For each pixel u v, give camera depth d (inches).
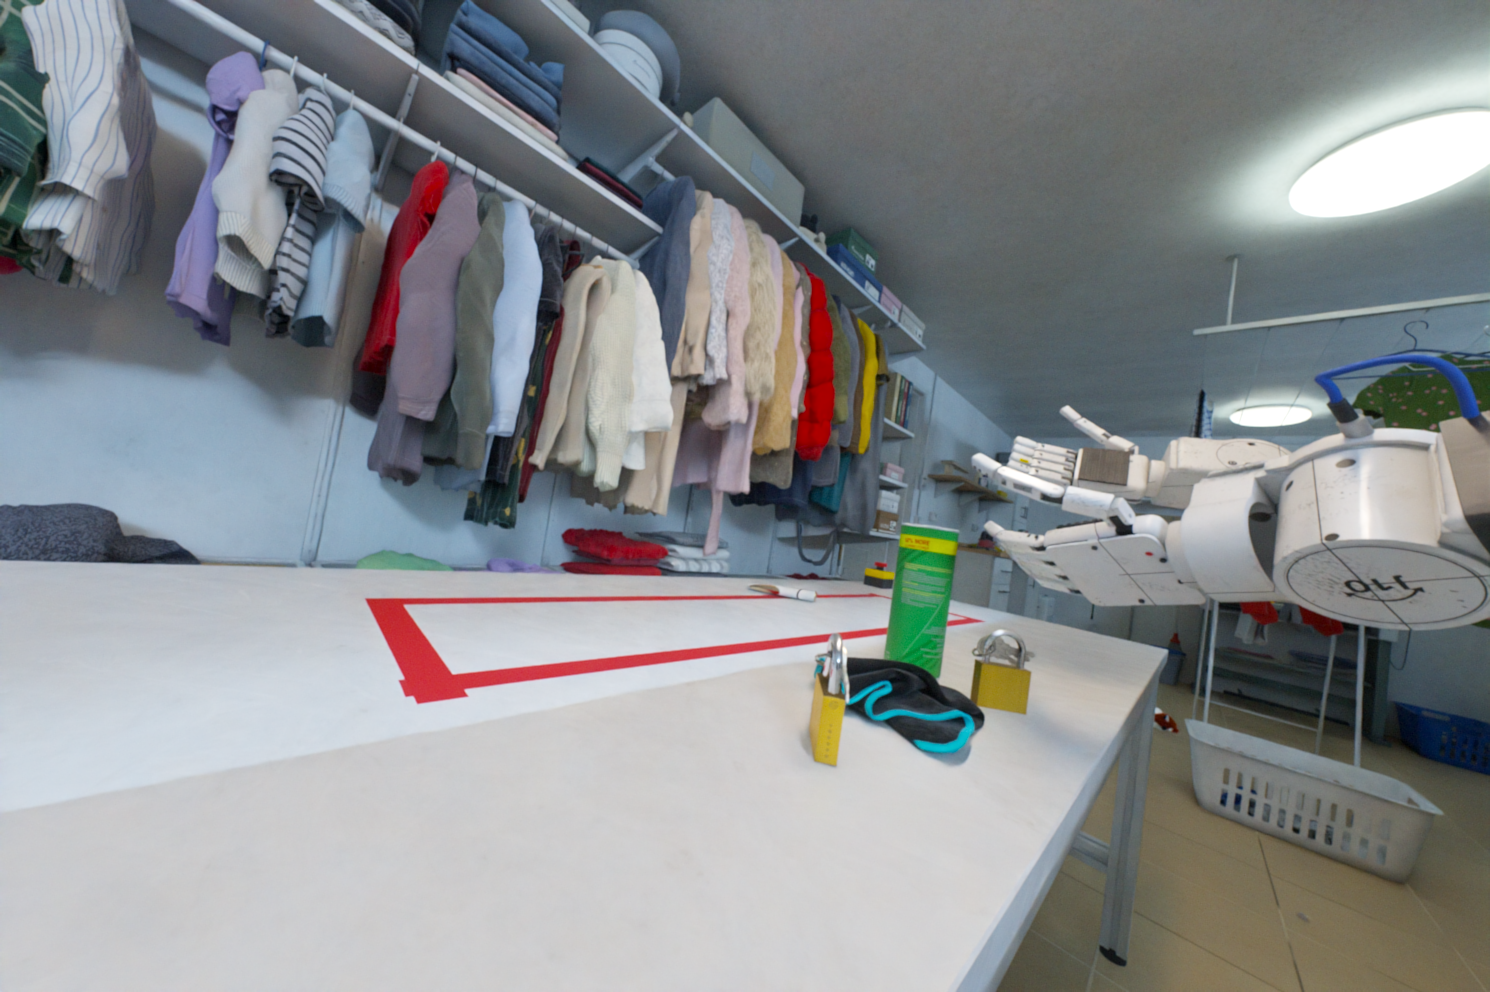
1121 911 41.24
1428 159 52.48
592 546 57.32
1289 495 11.95
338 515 47.75
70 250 26.11
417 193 36.64
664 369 45.39
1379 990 42.70
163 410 39.20
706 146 56.83
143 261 37.88
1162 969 41.31
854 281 82.20
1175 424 161.60
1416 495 9.97
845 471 81.72
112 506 37.73
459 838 7.84
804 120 63.65
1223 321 95.65
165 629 14.21
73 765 8.14
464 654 15.89
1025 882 9.12
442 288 34.09
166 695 10.71
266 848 7.07
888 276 98.16
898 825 10.08
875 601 45.18
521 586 27.73
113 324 37.09
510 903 6.78
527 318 36.01
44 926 5.53
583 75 49.23
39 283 34.62
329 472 46.49
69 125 23.88
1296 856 63.13
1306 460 12.04
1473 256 69.15
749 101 62.05
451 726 11.26
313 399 45.73
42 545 27.91
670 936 6.65
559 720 12.37
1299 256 74.51
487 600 23.33
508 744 10.87
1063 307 99.63
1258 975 42.27
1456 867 66.77
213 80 27.56
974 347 125.63
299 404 45.06
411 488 52.01
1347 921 51.52
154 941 5.55
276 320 37.38
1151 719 41.55
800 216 71.65
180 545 38.09
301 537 45.89
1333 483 11.05
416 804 8.48
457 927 6.30
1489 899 60.01
